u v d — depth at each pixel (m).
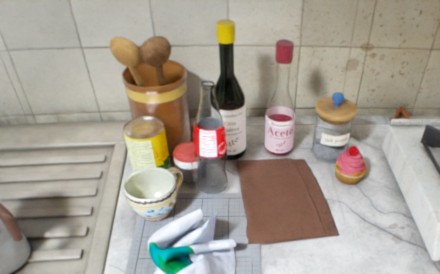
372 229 0.795
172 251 0.637
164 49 0.684
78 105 0.941
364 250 0.760
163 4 0.804
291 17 0.854
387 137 0.901
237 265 0.717
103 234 0.747
